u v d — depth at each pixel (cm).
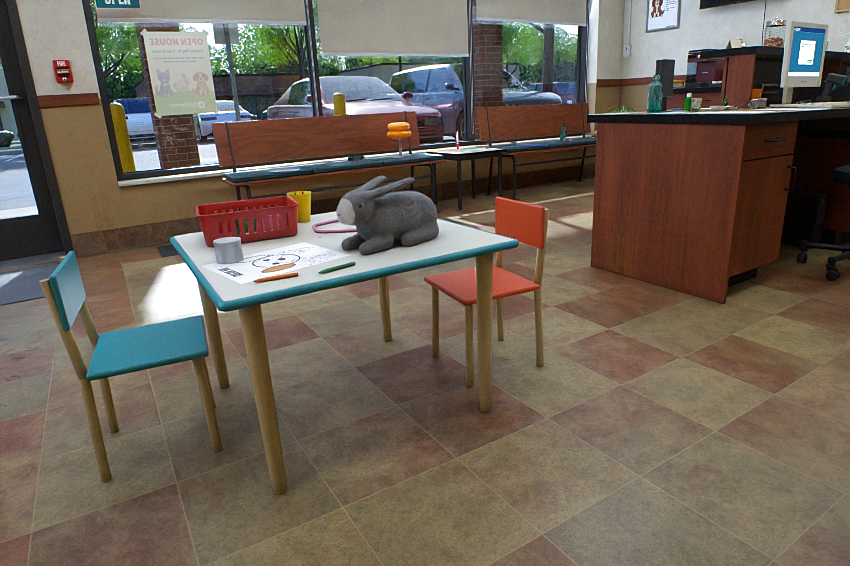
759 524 105.5
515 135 503.1
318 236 148.2
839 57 315.5
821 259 270.7
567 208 427.9
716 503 112.0
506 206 174.8
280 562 102.9
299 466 131.4
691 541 102.7
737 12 461.9
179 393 168.9
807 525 104.3
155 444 142.5
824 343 180.2
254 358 110.2
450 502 117.0
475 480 123.6
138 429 149.8
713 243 217.1
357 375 175.5
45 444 144.0
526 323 210.1
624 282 250.9
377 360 185.3
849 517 105.3
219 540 108.9
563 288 246.9
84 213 348.2
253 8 380.8
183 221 382.0
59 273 115.5
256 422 151.1
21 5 304.0
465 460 130.8
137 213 365.2
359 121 422.5
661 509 111.4
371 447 137.6
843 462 121.5
